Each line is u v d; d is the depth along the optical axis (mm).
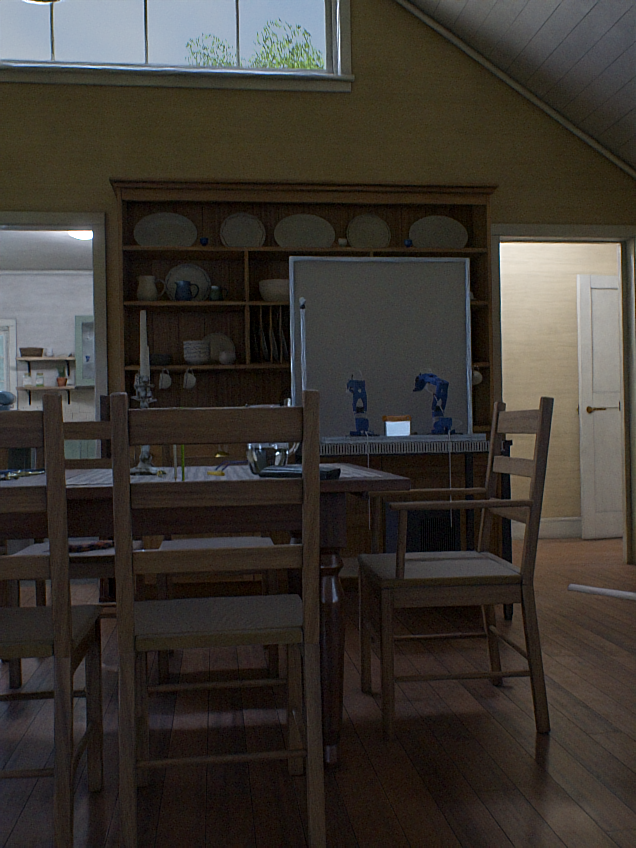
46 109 4908
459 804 2021
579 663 3193
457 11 4944
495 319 5205
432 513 4048
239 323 5004
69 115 4924
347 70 5104
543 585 4755
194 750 2394
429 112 5179
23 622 1962
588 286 6600
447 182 4816
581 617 3951
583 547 6189
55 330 9523
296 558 1822
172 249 4681
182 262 4966
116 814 2002
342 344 4431
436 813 1977
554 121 5273
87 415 9552
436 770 2224
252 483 1787
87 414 9552
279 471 2216
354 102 5124
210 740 2469
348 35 5105
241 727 2572
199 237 4978
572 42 4583
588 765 2238
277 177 5066
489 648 2935
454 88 5198
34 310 9497
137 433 1741
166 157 4989
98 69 4901
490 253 4894
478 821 1933
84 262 9115
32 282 9496
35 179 4899
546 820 1931
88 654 2128
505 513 2736
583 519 6585
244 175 5043
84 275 9564
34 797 2104
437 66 5186
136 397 2454
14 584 3005
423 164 5173
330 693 2232
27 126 4895
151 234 4921
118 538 1753
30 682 3079
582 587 4571
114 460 1731
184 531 2210
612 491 6649
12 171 4884
